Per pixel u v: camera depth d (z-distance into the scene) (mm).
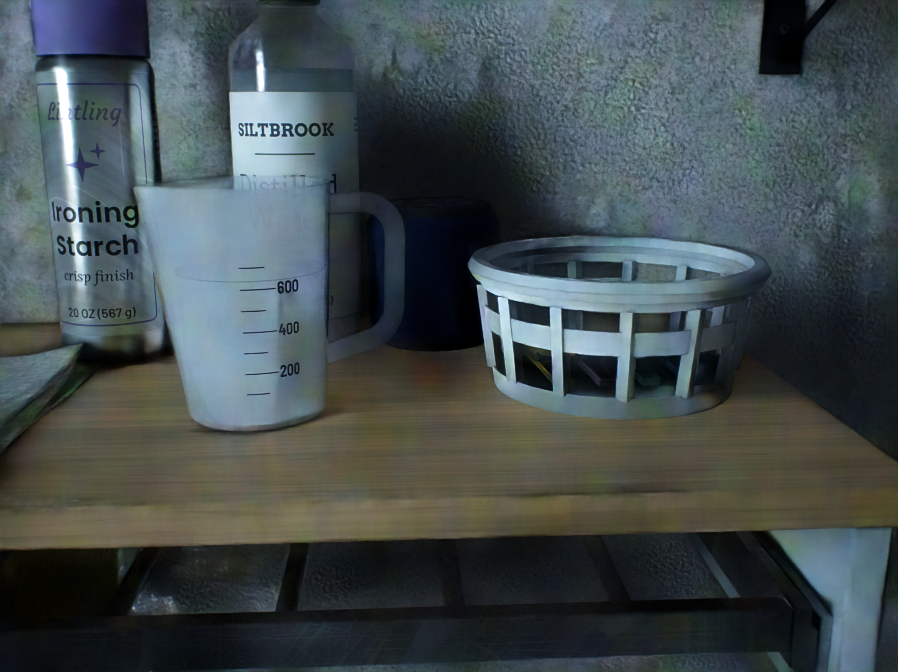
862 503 378
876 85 658
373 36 633
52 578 521
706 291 435
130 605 429
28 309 667
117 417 466
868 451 417
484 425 453
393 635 395
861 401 717
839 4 643
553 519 373
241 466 403
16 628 389
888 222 683
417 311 573
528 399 481
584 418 462
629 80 649
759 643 406
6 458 413
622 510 373
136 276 554
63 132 527
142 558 464
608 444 427
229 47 630
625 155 661
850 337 704
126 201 542
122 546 367
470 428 448
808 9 643
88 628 389
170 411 475
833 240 685
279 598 428
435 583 737
